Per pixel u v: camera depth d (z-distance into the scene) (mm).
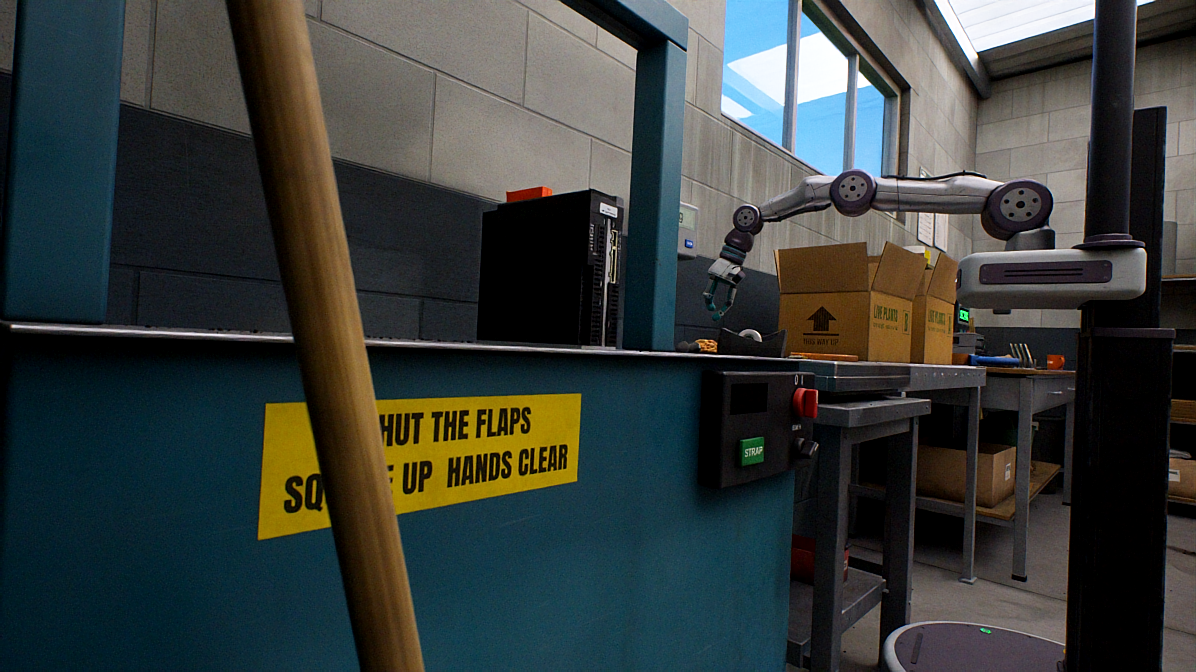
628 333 1158
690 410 752
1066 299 998
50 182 503
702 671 788
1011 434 3498
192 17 868
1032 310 4301
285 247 215
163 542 352
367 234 1069
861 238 2863
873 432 1185
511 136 1301
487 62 1249
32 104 494
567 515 597
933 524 3018
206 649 369
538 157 1359
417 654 252
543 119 1367
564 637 598
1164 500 935
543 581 575
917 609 1969
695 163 1820
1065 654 1146
